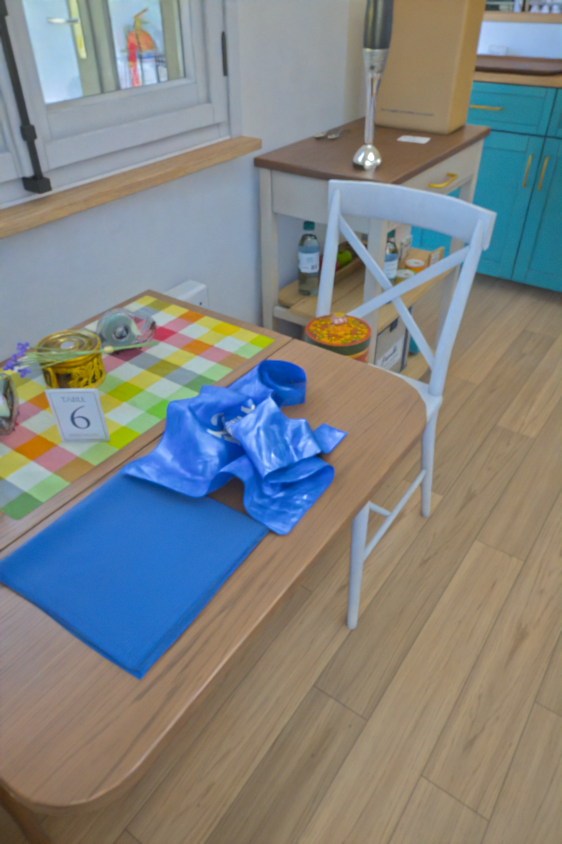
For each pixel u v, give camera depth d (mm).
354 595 1423
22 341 1270
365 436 882
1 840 1139
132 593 661
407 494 1549
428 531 1728
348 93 1942
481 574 1608
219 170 1577
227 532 730
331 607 1528
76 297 1343
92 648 613
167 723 555
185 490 761
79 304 1356
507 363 2434
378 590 1568
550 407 2197
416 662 1410
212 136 1519
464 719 1307
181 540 720
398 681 1374
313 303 1862
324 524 746
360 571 1389
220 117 1500
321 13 1701
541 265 2741
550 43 2716
